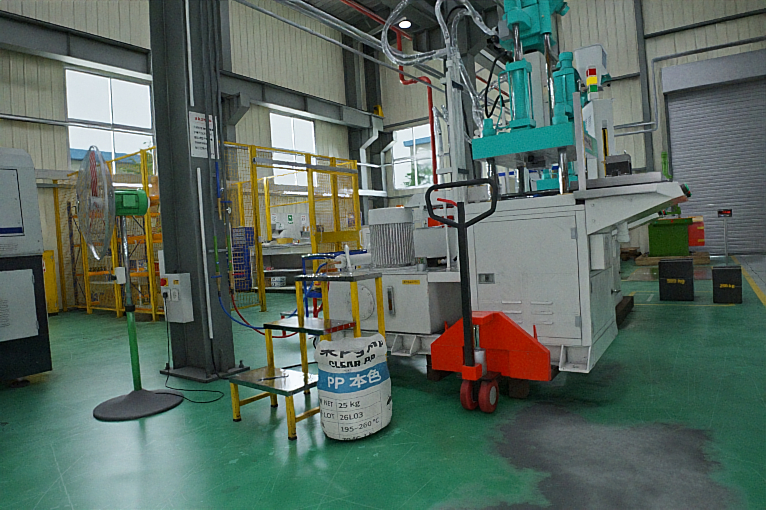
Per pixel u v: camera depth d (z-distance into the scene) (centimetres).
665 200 223.0
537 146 261.5
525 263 264.6
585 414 238.0
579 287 249.2
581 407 247.8
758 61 1007.4
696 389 258.2
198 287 368.5
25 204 359.4
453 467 194.0
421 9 733.8
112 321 683.1
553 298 257.1
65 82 853.6
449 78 284.6
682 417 223.1
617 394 262.1
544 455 198.1
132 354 293.4
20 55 793.5
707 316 446.4
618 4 1202.2
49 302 782.7
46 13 828.0
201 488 187.9
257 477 195.4
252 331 537.6
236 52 1188.6
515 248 267.3
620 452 194.5
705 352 327.9
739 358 306.6
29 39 751.6
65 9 855.4
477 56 945.7
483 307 280.4
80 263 872.0
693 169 1128.9
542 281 259.9
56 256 837.6
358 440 227.1
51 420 274.2
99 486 191.9
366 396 226.4
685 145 1136.0
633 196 230.9
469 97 773.9
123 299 728.3
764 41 1033.5
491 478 182.8
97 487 191.0
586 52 451.0
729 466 173.7
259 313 677.3
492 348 260.0
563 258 252.8
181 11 340.9
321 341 239.2
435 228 366.0
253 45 1234.9
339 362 222.0
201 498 180.1
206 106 349.3
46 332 368.3
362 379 225.5
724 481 163.9
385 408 235.6
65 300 838.4
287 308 711.7
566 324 254.0
